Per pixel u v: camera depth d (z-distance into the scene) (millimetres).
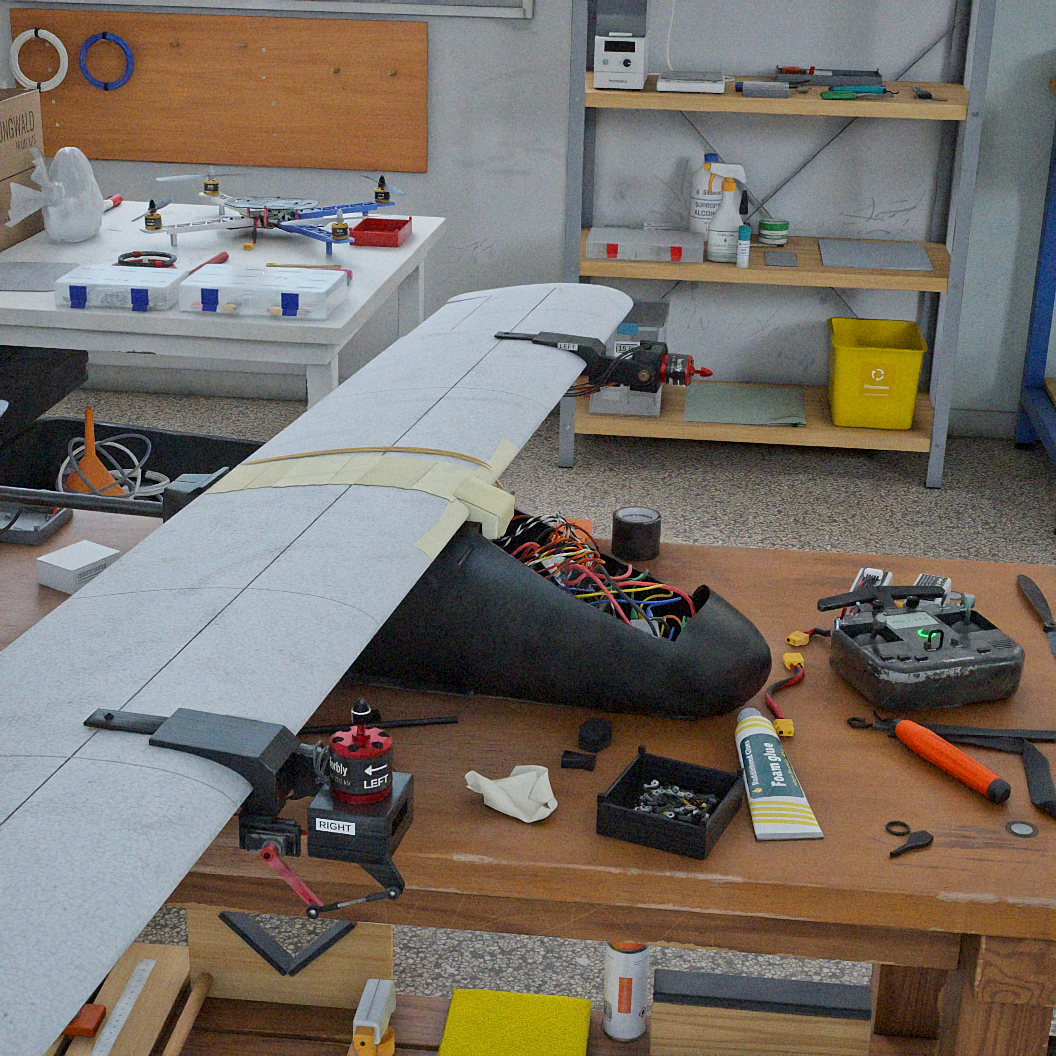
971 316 4425
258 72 4361
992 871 1278
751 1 4211
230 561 1306
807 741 1456
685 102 3905
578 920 1391
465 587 1457
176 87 4396
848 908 1261
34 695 1094
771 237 4274
